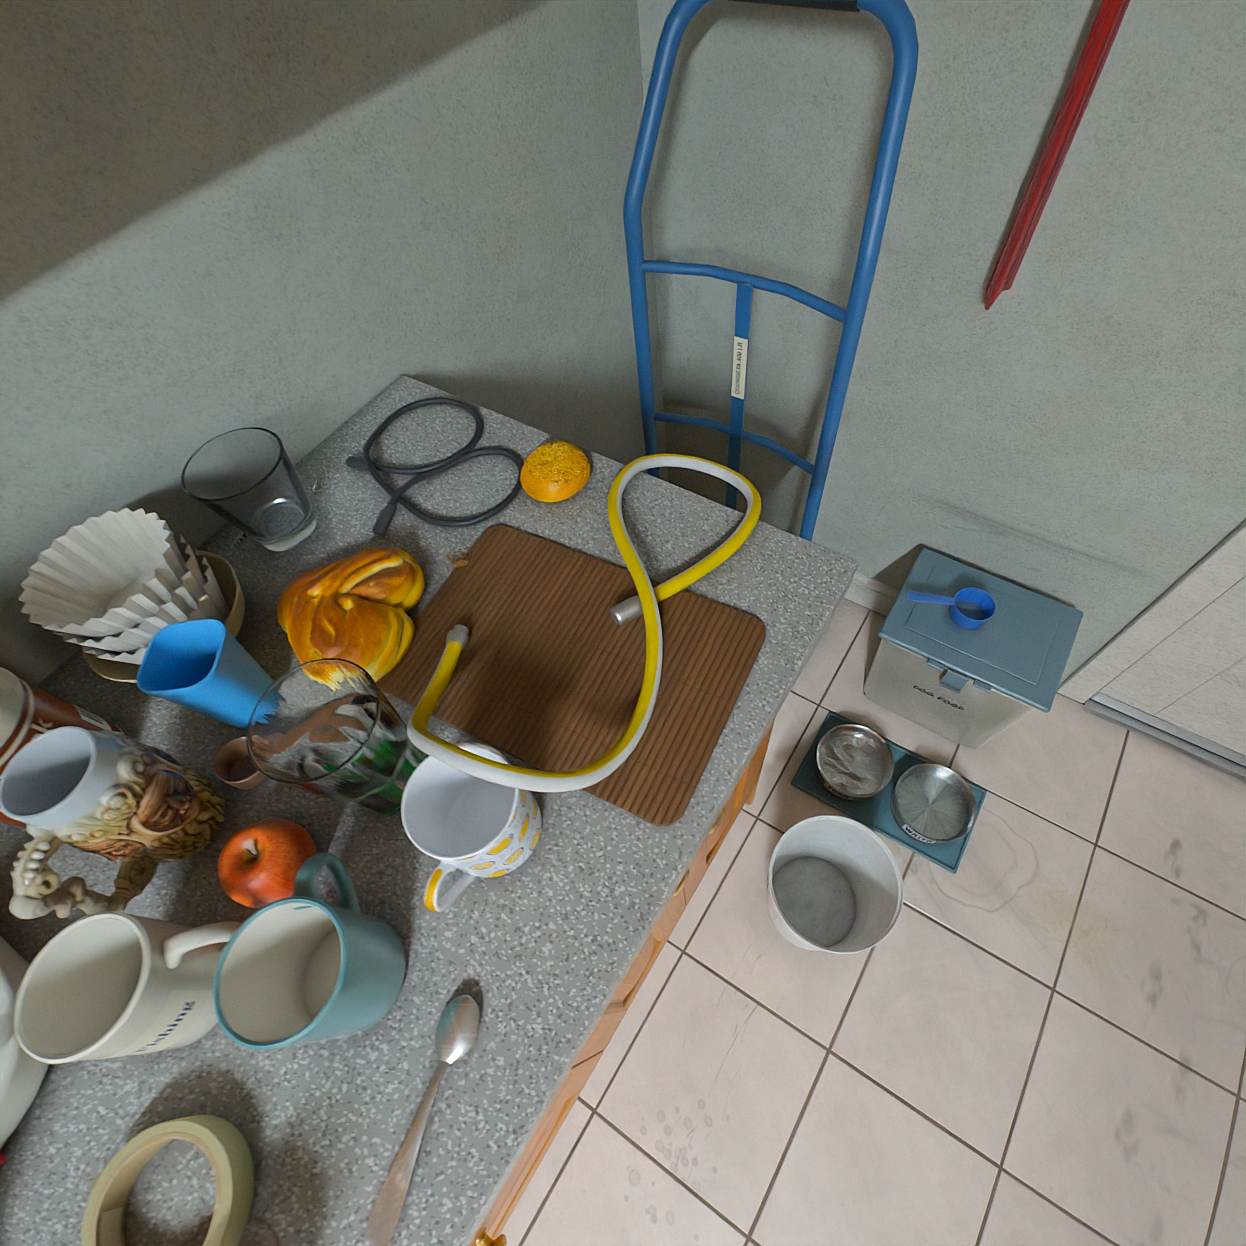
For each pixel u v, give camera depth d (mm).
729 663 555
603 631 582
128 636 513
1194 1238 972
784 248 1033
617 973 441
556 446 668
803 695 1514
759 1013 1184
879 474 1288
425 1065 420
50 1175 402
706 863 1122
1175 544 1048
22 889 386
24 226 464
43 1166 405
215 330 607
